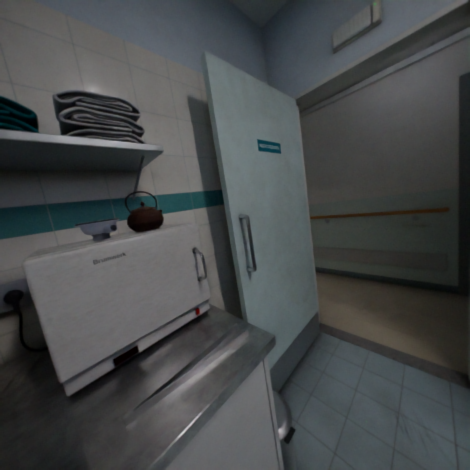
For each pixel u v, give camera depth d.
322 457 0.900
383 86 1.999
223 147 0.922
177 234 0.574
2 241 0.586
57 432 0.357
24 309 0.616
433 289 2.036
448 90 1.698
